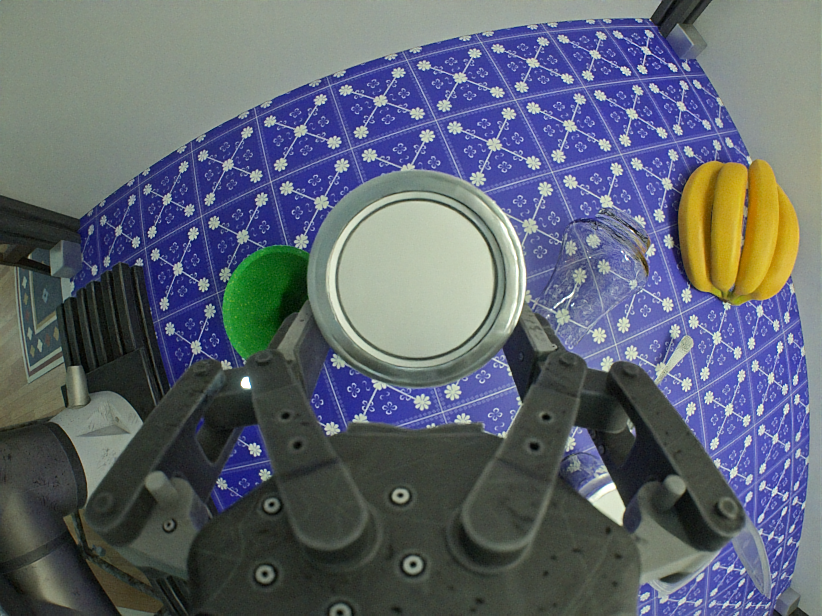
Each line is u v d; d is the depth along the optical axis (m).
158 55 0.208
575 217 0.311
